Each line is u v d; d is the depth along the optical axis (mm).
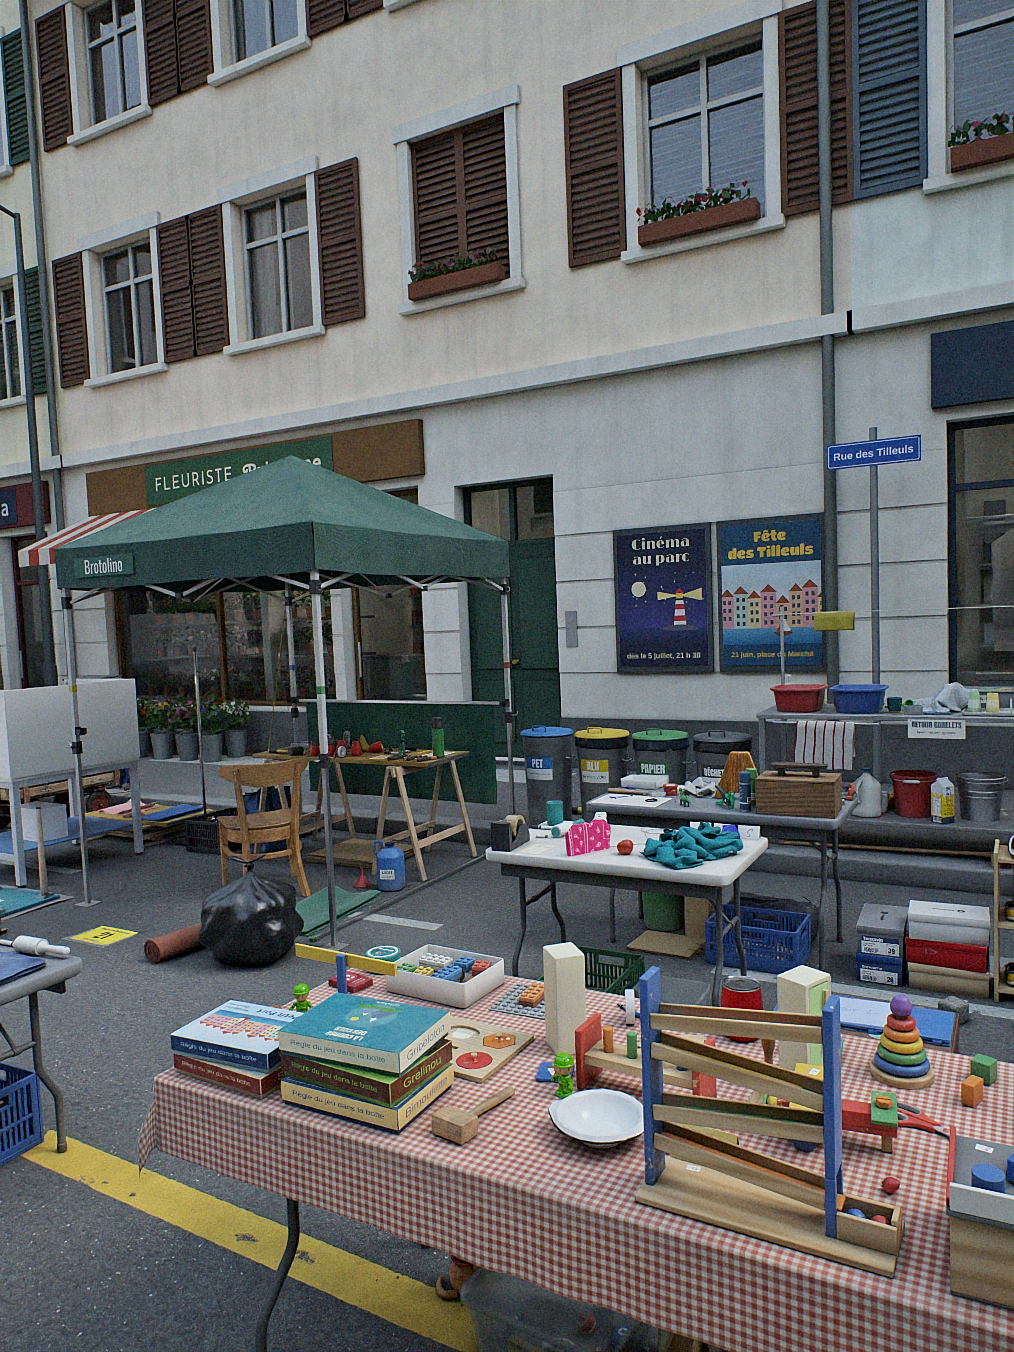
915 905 4054
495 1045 1963
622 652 8875
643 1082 1455
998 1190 1208
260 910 4449
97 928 5215
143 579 5193
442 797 6695
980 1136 1584
